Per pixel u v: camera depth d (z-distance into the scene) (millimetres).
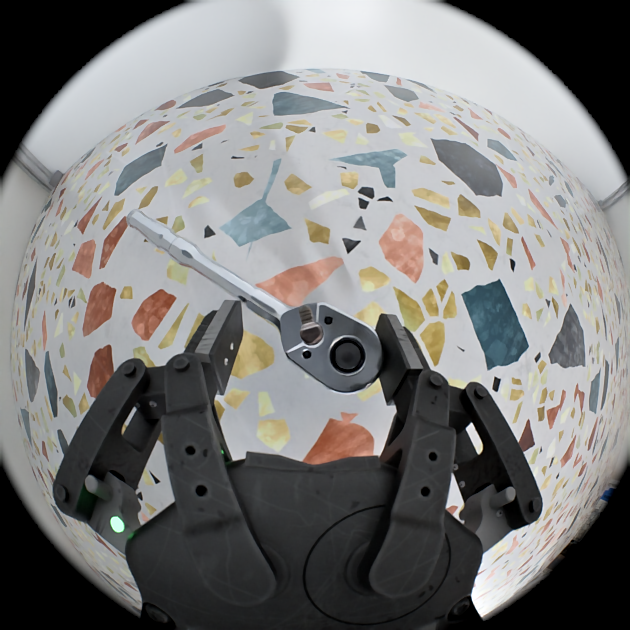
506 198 142
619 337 120
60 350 112
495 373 115
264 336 118
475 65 99
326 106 156
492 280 126
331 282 123
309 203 132
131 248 127
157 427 59
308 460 107
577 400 108
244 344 117
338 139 145
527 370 115
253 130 148
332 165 138
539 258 132
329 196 133
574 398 108
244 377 114
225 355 80
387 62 160
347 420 111
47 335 114
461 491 51
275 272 124
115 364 113
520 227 136
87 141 149
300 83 170
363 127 149
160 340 117
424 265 126
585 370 113
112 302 120
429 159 144
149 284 122
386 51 136
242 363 115
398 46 120
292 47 137
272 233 128
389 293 122
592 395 107
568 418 105
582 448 94
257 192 134
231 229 129
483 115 182
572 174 201
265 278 123
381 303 121
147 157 147
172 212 132
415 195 135
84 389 108
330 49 144
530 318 122
